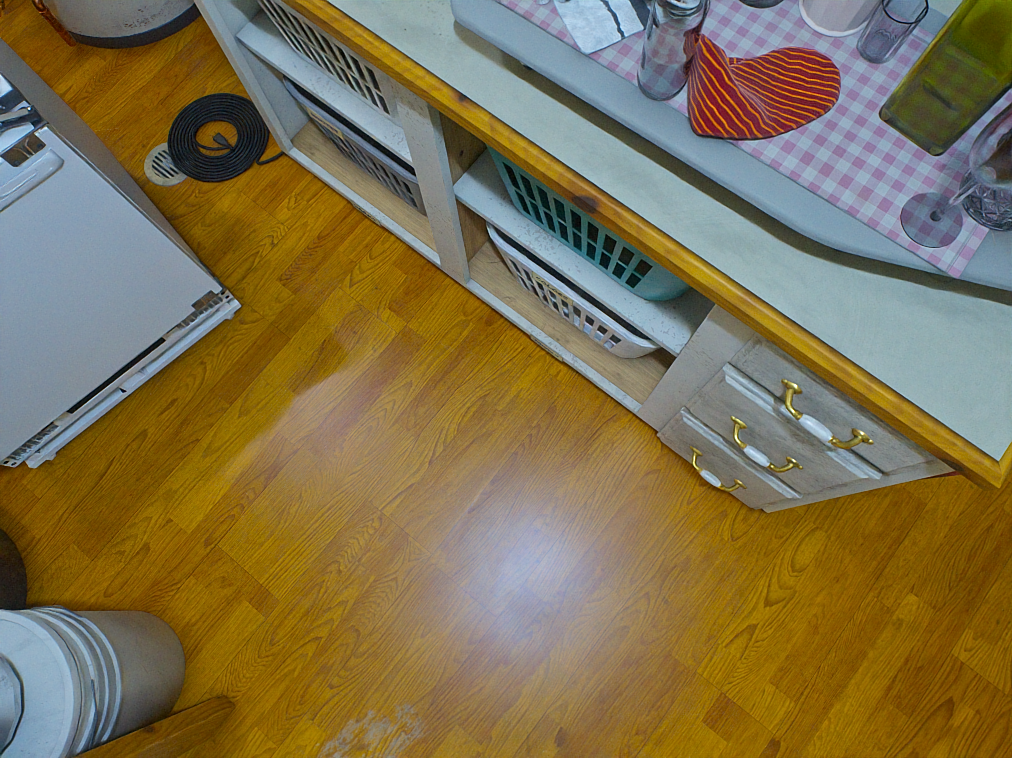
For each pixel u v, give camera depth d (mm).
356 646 1579
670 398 1334
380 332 1750
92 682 1203
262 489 1668
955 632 1546
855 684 1528
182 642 1592
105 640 1305
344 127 1464
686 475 1644
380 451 1680
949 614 1555
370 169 1622
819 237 725
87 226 1185
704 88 721
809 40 773
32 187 1058
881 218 722
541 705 1538
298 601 1605
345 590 1608
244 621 1599
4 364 1295
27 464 1659
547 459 1663
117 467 1691
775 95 748
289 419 1706
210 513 1658
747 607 1572
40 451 1655
